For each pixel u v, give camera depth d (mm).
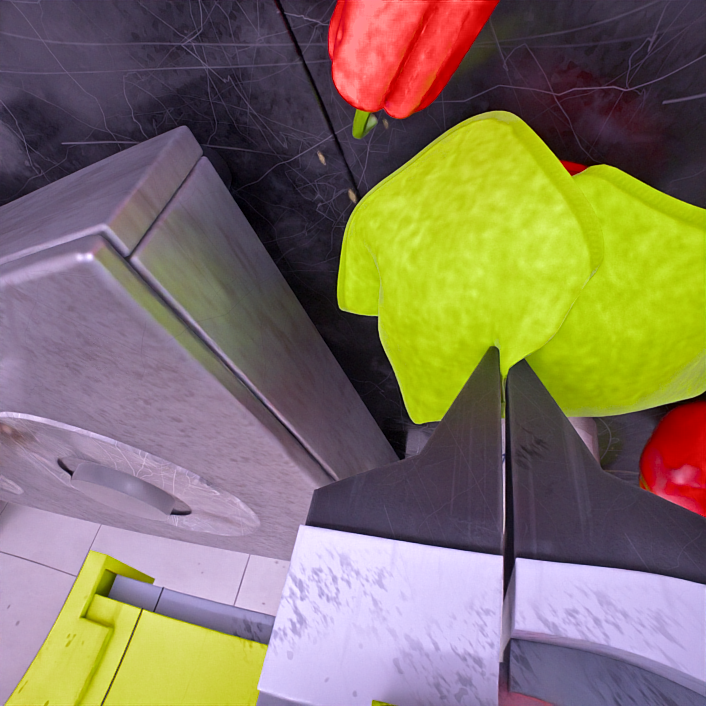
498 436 95
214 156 190
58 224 139
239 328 169
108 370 164
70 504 467
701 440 210
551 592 68
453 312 120
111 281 122
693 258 106
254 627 90
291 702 68
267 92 166
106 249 120
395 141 170
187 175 152
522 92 145
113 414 201
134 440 225
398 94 125
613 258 111
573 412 140
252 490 248
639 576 66
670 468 217
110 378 169
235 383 165
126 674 85
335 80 125
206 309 154
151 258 134
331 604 75
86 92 182
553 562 71
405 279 128
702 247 105
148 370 156
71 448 265
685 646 61
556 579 69
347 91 124
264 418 181
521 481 85
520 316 108
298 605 76
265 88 165
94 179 155
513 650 72
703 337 115
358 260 161
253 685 79
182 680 82
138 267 131
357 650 70
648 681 67
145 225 133
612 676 68
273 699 69
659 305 111
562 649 71
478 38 135
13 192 242
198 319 150
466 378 133
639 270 110
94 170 164
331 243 218
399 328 139
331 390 237
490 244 109
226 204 167
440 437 98
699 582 66
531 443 92
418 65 115
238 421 174
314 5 139
